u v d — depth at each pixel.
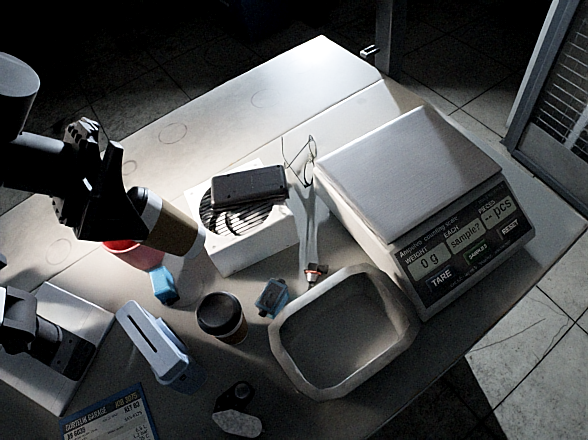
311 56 1.012
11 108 0.266
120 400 0.577
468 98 2.206
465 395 1.353
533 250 0.634
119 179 0.359
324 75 0.958
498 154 0.758
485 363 1.405
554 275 1.552
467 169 0.625
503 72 2.312
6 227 0.818
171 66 2.761
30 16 3.870
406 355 0.571
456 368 1.412
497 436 1.256
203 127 0.905
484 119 2.098
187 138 0.891
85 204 0.351
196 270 0.696
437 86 2.291
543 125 1.820
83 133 0.356
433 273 0.582
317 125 0.860
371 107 0.873
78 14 3.643
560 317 1.451
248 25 2.659
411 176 0.631
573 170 1.613
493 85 2.251
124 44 3.080
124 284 0.698
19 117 0.281
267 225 0.627
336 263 0.671
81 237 0.354
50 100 2.778
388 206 0.604
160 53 2.895
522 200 0.692
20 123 0.289
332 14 2.901
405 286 0.577
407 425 1.326
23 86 0.271
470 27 2.631
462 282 0.585
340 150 0.680
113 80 2.780
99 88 2.750
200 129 0.902
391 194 0.616
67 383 0.593
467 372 1.397
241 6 2.517
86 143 0.343
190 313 0.652
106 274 0.715
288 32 2.816
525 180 0.716
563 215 0.663
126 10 3.483
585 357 1.350
